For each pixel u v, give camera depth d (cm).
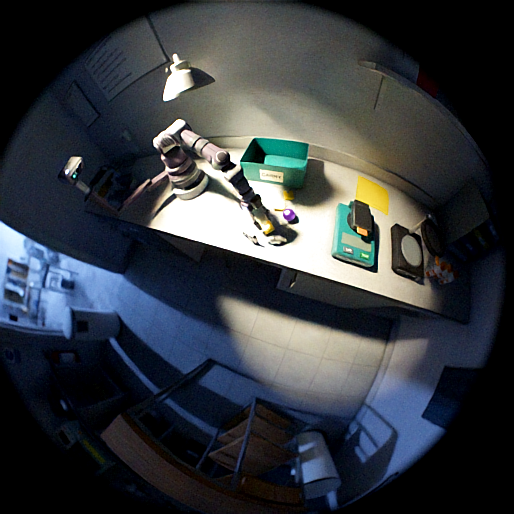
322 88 27.3
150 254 162.6
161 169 75.7
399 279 37.2
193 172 53.4
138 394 112.6
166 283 147.5
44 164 34.7
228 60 24.4
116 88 28.5
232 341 120.7
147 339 132.4
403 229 37.1
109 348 135.6
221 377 111.7
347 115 33.1
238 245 51.2
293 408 91.9
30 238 46.0
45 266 116.9
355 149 45.2
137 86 32.4
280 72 26.6
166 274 150.6
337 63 14.9
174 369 119.1
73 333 77.8
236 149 68.5
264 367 109.5
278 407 94.7
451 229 26.5
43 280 111.8
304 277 59.7
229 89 38.2
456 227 22.9
